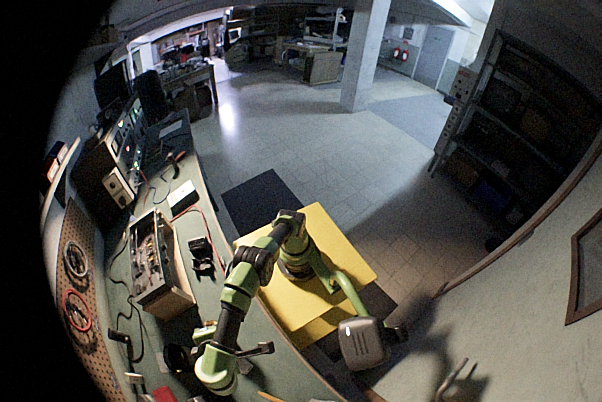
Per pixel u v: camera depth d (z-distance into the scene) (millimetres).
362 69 2525
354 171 2213
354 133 2711
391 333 264
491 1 1465
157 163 754
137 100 690
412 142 2829
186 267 502
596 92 693
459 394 277
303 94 3410
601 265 373
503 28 1152
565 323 177
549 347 176
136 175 614
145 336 282
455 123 1853
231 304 220
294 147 2326
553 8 447
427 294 1465
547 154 1346
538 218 631
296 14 5336
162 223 491
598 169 292
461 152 2166
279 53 4639
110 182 373
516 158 1876
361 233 1738
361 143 2579
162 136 907
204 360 147
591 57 524
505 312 429
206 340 204
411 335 1046
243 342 419
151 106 1617
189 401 201
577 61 707
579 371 72
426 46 4545
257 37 5154
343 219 1798
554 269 336
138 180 638
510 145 1869
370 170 2266
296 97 3287
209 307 451
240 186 1823
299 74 4285
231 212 1620
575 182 425
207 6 2460
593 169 325
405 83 4992
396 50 5142
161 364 253
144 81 1247
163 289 325
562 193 505
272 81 3818
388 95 3990
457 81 1585
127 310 295
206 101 2814
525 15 850
